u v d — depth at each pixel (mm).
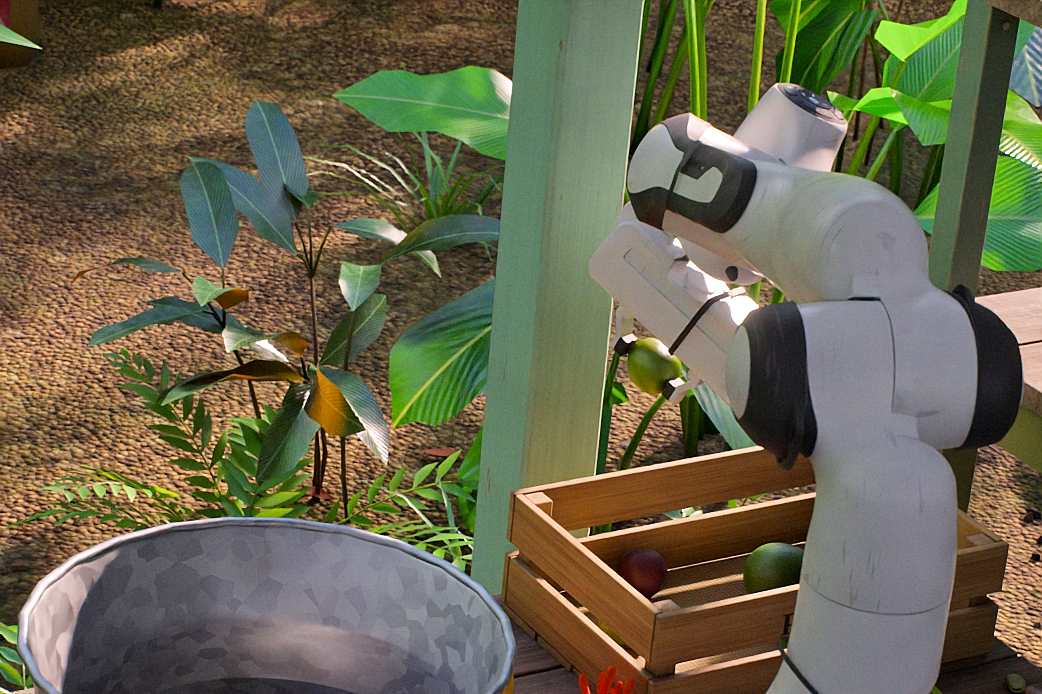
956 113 2853
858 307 2062
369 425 4511
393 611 2479
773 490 2895
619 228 2614
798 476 2905
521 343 2781
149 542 2449
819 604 2038
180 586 2477
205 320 4581
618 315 2644
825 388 2029
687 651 2555
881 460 2002
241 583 2497
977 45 2809
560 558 2663
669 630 2534
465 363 4445
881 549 1999
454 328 4497
